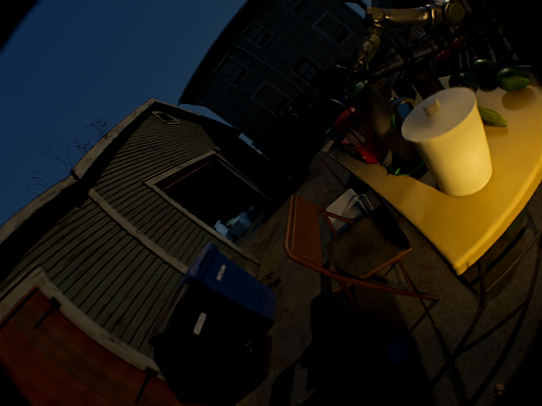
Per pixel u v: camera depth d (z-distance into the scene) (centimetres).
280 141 760.1
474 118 12.2
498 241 36.9
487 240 13.6
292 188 399.6
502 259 32.2
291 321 131.7
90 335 76.0
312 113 629.2
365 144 50.8
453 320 40.5
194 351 85.1
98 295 102.0
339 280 54.6
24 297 50.8
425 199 28.4
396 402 35.2
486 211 14.9
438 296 53.5
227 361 92.7
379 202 133.4
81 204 136.7
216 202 895.3
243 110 714.8
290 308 145.1
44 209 99.3
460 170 17.4
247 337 116.7
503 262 31.2
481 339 25.1
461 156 15.9
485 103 18.3
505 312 21.7
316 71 595.9
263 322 147.0
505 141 13.2
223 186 857.1
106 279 116.3
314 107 612.4
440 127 16.3
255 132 756.1
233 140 662.6
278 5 458.3
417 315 57.3
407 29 156.9
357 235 76.1
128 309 113.9
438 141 17.1
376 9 30.3
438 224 23.0
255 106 699.2
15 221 61.4
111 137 199.8
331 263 79.8
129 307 115.8
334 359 77.3
